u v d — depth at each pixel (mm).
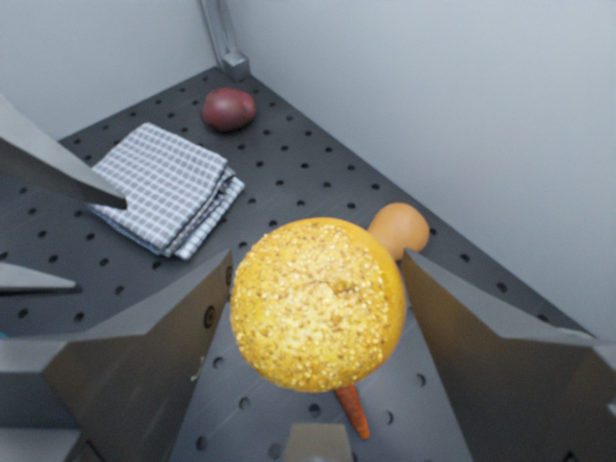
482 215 349
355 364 106
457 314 84
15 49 407
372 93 372
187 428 297
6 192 459
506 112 263
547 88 230
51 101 472
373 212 418
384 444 285
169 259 392
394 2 283
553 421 56
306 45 416
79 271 387
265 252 118
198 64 587
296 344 104
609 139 218
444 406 298
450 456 278
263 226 412
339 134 478
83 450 56
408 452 281
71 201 446
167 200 365
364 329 106
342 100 424
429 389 306
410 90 326
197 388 314
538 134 253
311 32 393
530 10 211
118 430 66
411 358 322
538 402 59
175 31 521
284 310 106
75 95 487
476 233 373
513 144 274
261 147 489
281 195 438
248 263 121
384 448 283
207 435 293
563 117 232
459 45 261
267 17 447
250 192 443
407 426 291
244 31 520
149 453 77
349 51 362
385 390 307
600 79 203
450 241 391
